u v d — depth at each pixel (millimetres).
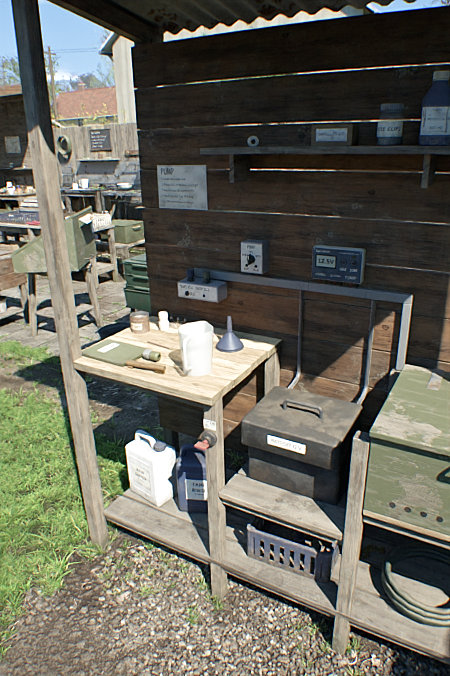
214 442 1516
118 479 2427
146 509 1974
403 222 1502
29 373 3635
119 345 1801
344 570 1444
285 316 1815
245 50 1564
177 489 2041
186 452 1934
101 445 2721
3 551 2019
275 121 1595
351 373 1758
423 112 1289
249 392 2013
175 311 2067
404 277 1555
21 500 2288
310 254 1688
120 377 1610
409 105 1385
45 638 1647
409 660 1543
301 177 1614
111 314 4843
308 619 1693
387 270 1575
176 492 2040
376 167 1488
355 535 1382
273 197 1686
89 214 4175
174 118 1773
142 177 1928
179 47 1672
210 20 1710
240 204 1757
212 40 1607
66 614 1739
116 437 2820
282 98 1558
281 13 1611
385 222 1528
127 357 1698
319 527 1436
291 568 1656
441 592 1560
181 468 1872
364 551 1738
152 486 1951
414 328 1592
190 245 1921
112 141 8165
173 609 1747
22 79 1395
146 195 1946
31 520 2175
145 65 1759
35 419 2970
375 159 1481
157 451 1923
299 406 1596
